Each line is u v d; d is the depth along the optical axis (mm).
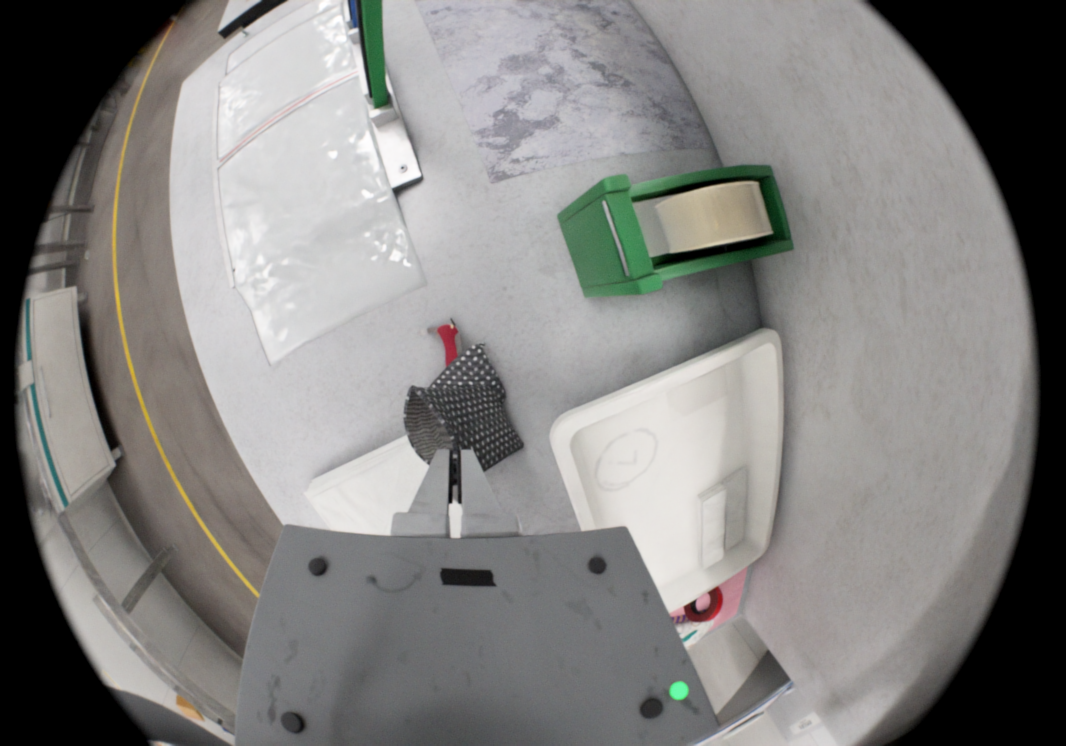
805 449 316
